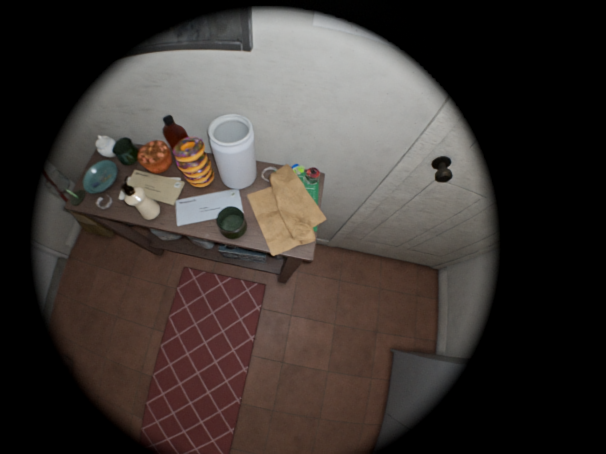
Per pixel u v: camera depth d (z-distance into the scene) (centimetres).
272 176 74.4
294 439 114.5
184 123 71.3
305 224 70.2
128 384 123.5
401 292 143.0
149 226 72.4
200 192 76.6
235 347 131.9
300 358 130.3
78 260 150.1
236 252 115.0
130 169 80.4
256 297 141.8
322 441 113.7
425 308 139.1
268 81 51.4
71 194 77.2
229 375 126.5
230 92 56.6
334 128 61.1
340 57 41.5
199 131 74.0
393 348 131.2
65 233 144.6
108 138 77.0
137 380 124.6
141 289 143.7
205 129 72.5
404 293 142.7
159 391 122.4
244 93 56.2
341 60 42.1
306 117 59.7
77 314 137.0
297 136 67.5
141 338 133.3
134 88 58.8
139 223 72.8
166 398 121.2
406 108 48.5
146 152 73.7
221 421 117.5
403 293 142.7
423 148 56.8
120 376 124.9
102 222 91.7
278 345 132.8
